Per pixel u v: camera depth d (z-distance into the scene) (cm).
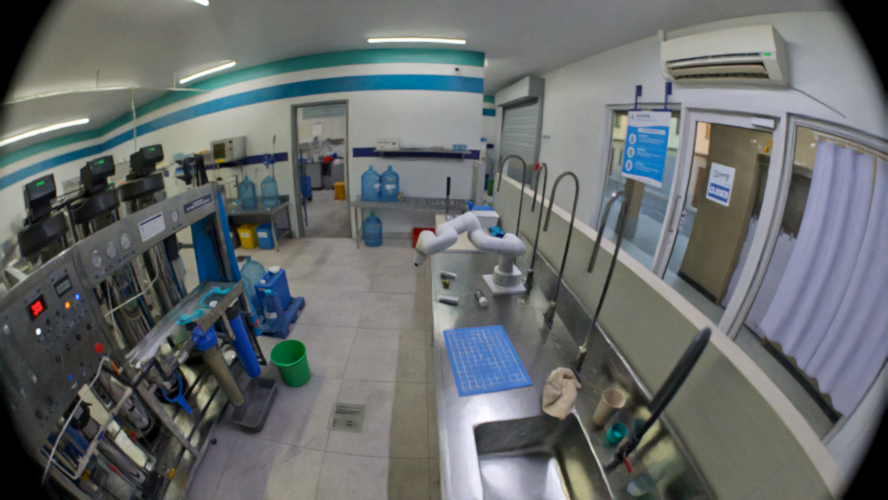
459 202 415.4
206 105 316.6
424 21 230.5
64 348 28.2
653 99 185.5
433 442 141.4
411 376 190.4
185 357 85.9
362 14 203.4
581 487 62.9
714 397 41.0
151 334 92.2
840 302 36.1
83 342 38.7
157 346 92.0
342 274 322.7
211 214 138.6
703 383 45.8
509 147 618.2
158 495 53.3
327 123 738.0
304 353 167.1
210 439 104.4
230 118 333.8
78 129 186.6
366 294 287.1
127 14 56.0
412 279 321.9
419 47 323.4
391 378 187.1
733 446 29.9
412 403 168.0
